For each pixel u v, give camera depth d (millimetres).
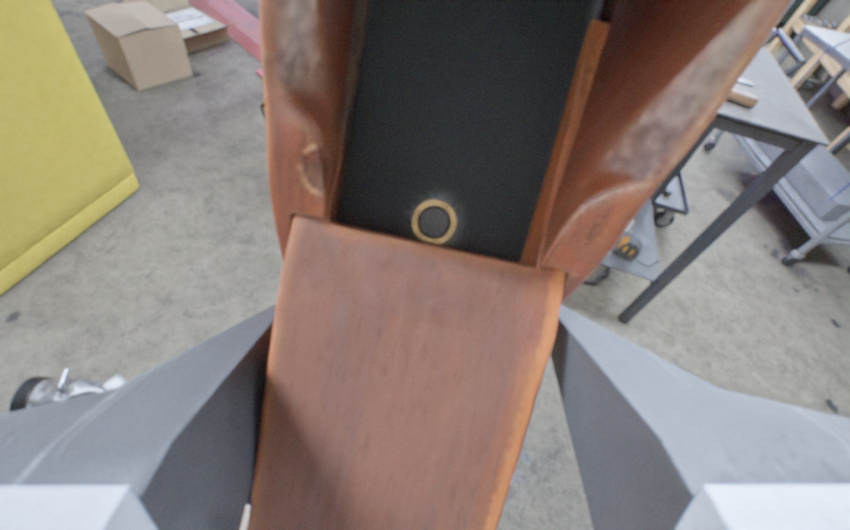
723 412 63
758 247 2175
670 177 1902
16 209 1320
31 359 1267
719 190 2454
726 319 1823
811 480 52
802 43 4285
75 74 1346
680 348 1684
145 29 2046
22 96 1227
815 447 56
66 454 54
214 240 1651
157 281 1499
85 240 1558
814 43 2085
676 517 53
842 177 2125
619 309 1761
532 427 1383
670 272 1454
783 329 1839
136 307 1425
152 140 1953
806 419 61
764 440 57
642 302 1598
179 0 2612
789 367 1712
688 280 1938
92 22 2061
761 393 1611
